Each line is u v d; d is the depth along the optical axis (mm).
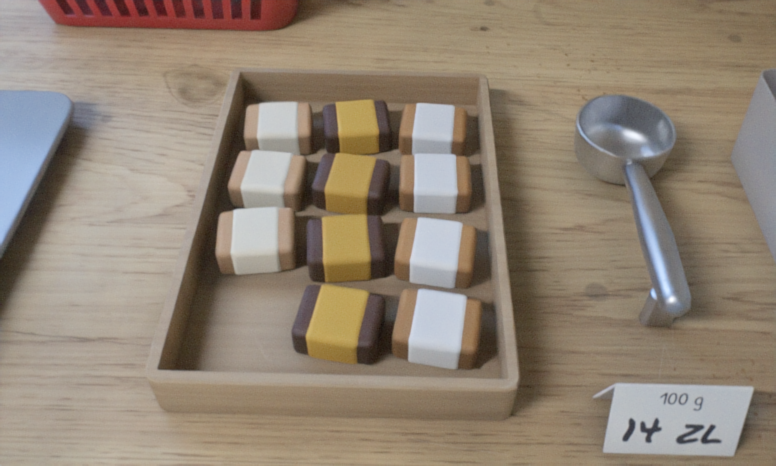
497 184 414
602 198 449
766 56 554
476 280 396
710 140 487
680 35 572
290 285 392
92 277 402
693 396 321
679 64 546
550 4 601
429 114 461
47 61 537
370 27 574
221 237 390
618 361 370
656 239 377
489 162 427
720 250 421
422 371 358
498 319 365
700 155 477
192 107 503
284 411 344
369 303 361
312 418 346
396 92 493
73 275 403
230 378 327
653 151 464
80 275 403
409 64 541
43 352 369
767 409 353
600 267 412
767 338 381
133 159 467
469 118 490
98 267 407
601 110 470
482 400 332
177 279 365
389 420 346
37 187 448
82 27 568
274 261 389
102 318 383
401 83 488
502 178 460
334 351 352
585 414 350
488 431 343
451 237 391
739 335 382
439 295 365
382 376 329
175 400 338
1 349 370
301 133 450
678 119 502
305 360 361
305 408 341
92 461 330
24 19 575
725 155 477
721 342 379
